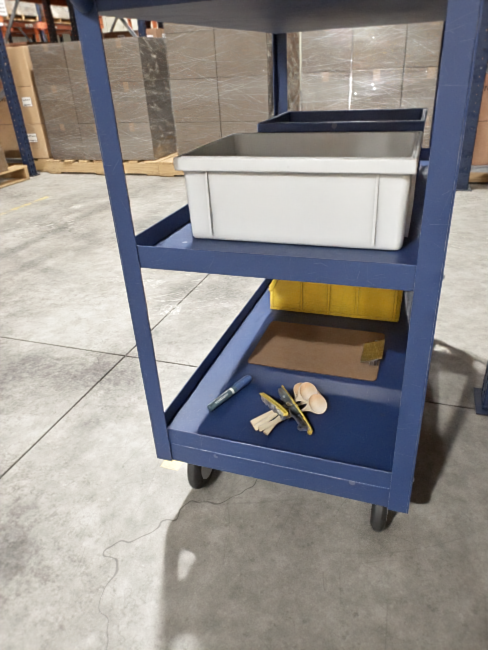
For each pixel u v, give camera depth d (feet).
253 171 2.628
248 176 2.690
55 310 6.624
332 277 2.309
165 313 6.372
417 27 10.881
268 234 2.821
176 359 5.362
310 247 2.761
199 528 3.395
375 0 2.283
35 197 12.728
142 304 2.749
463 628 2.720
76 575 3.127
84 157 15.070
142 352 2.920
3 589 3.068
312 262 2.306
